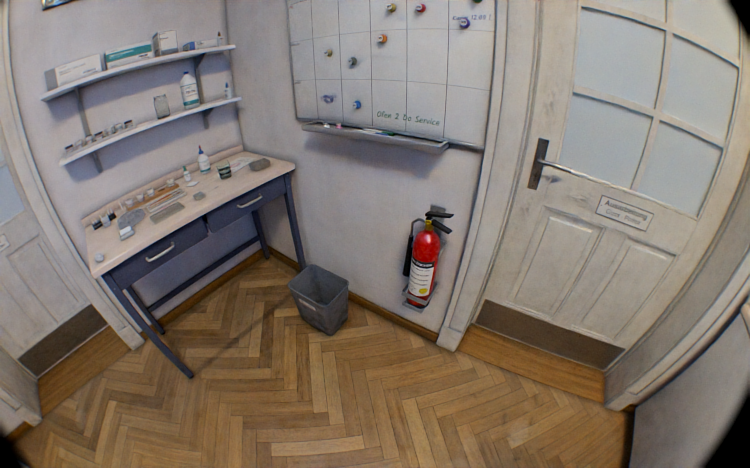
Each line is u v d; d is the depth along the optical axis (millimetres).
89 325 1175
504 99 673
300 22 927
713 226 460
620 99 590
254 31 1106
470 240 955
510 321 1278
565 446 736
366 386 1172
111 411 826
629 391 718
